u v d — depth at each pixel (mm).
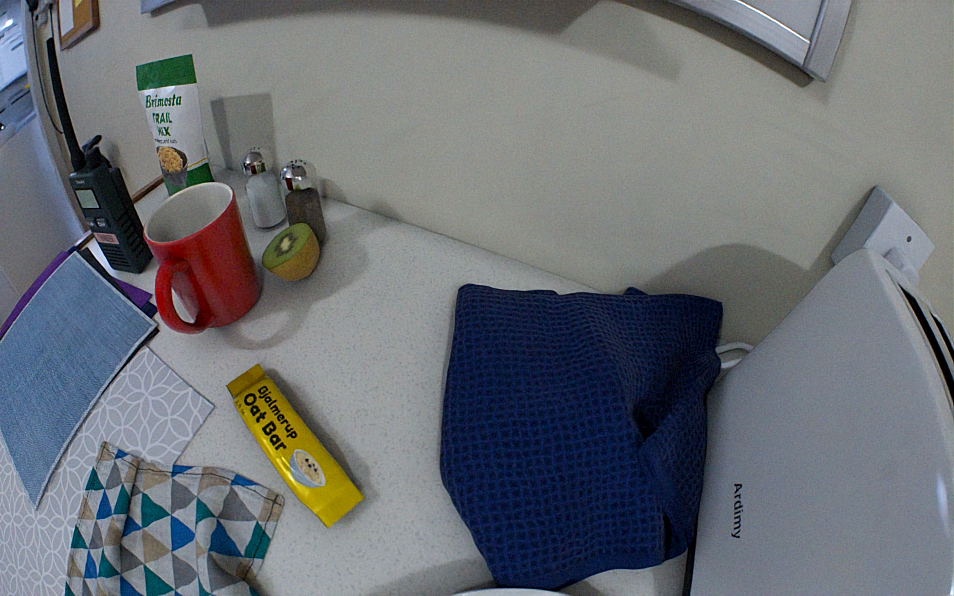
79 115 512
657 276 312
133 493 144
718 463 191
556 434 200
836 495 88
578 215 303
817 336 141
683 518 172
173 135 281
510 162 293
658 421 242
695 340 291
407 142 313
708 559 151
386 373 254
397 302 301
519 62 233
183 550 135
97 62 354
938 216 127
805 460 118
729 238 258
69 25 273
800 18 118
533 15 204
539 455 192
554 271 353
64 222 893
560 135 261
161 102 261
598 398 210
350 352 261
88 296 231
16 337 165
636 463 189
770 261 252
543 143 271
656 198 265
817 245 220
